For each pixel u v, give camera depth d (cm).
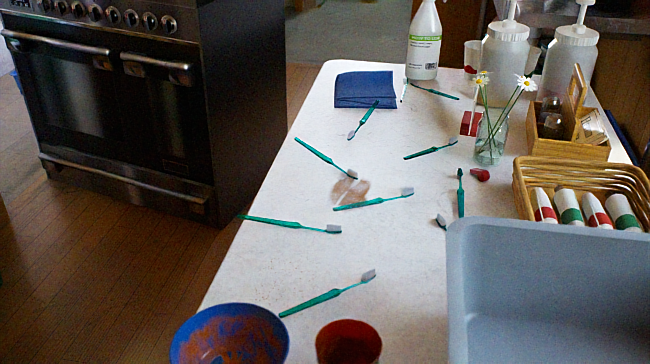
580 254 77.3
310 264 92.9
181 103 196.2
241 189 227.3
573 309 80.9
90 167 228.6
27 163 261.3
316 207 106.5
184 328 74.1
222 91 197.8
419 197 109.8
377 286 88.7
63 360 167.2
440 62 349.8
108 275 198.3
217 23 185.6
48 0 196.2
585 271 78.2
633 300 78.8
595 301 79.8
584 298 79.9
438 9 333.3
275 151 248.5
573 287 79.5
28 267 201.3
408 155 123.5
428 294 87.3
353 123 136.2
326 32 427.8
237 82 205.7
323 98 148.2
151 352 170.1
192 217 223.7
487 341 79.1
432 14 150.2
